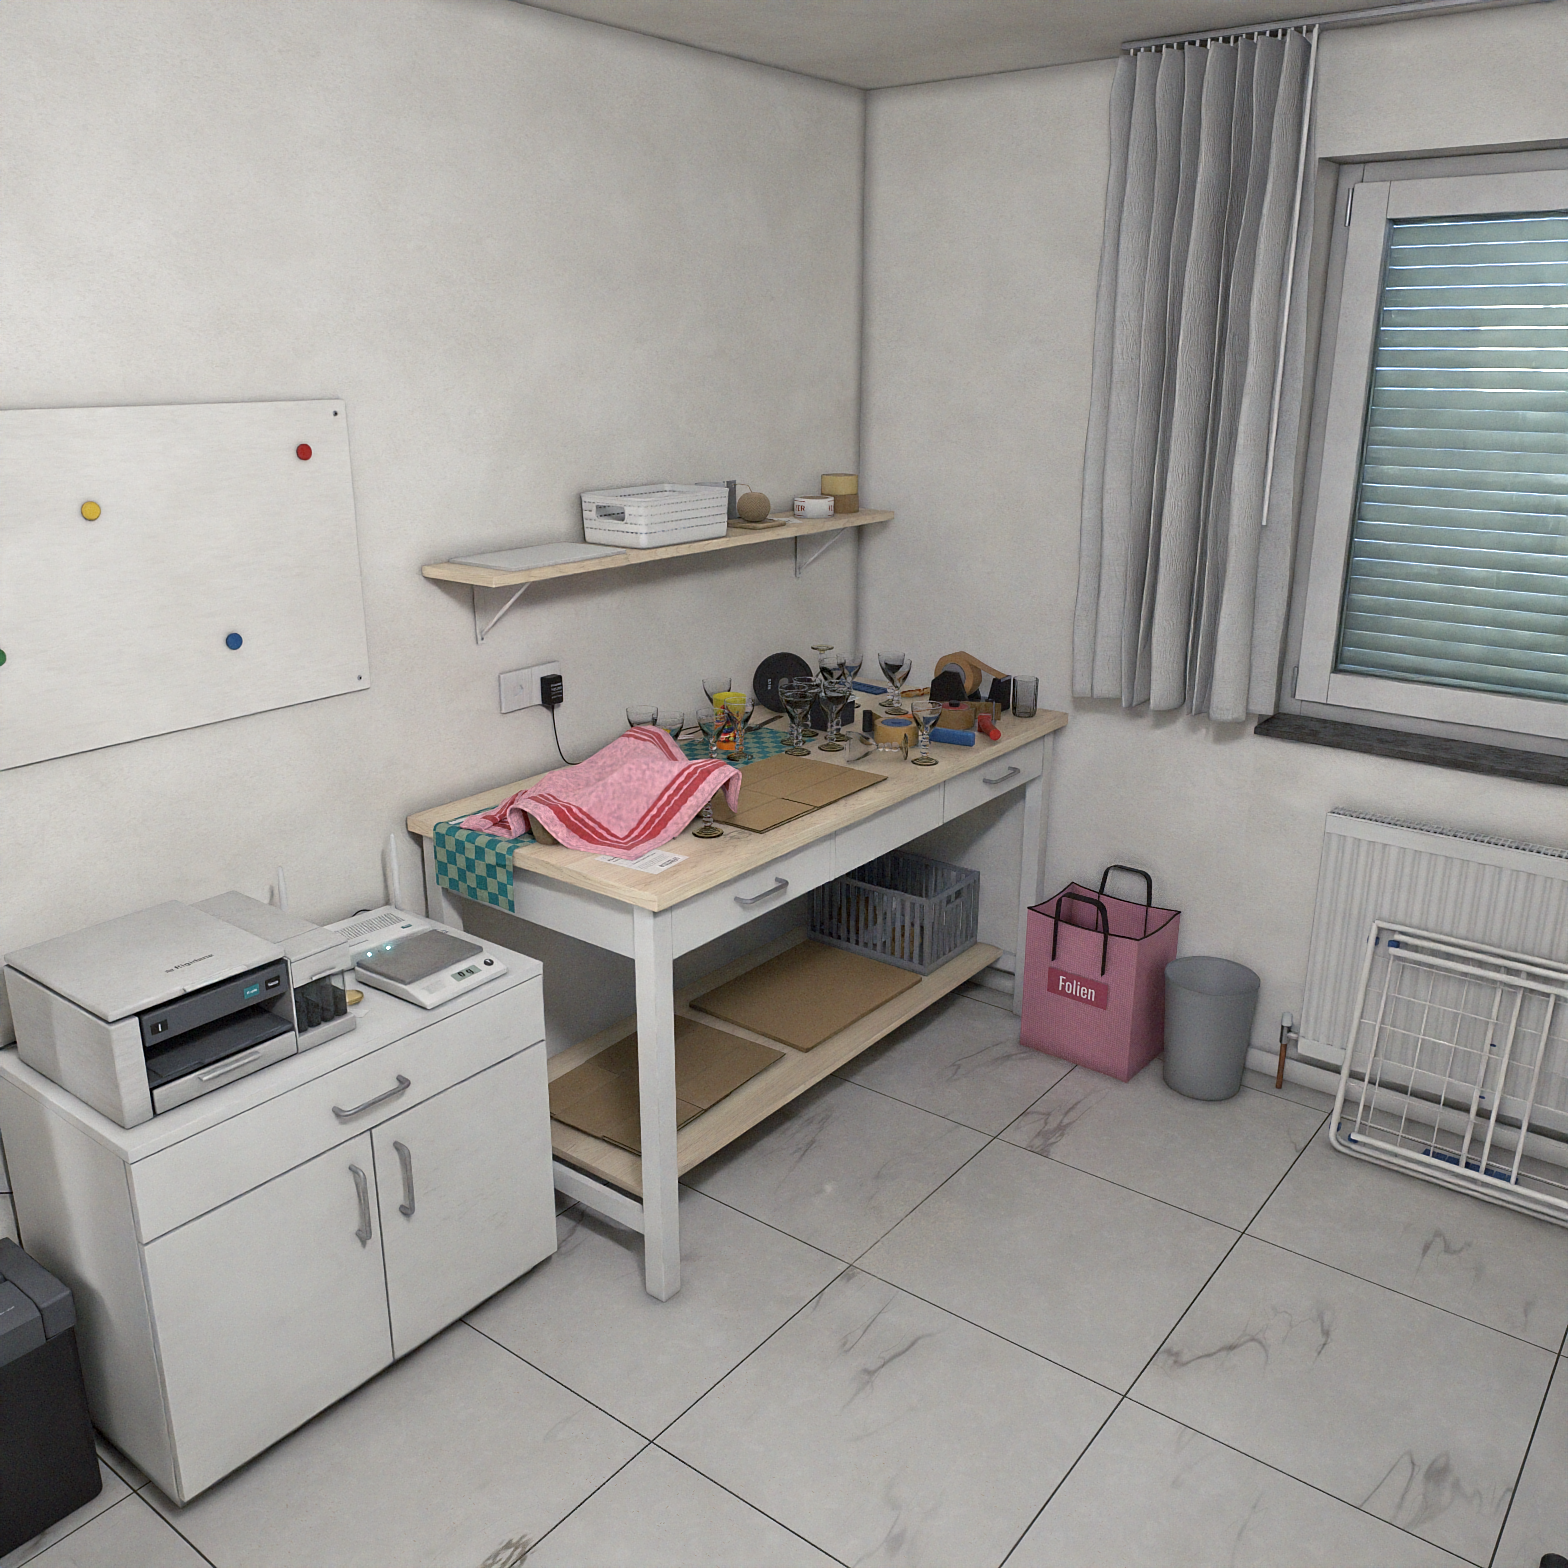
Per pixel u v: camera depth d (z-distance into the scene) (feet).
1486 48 8.998
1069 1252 9.335
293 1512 7.245
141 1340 6.871
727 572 11.522
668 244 10.276
